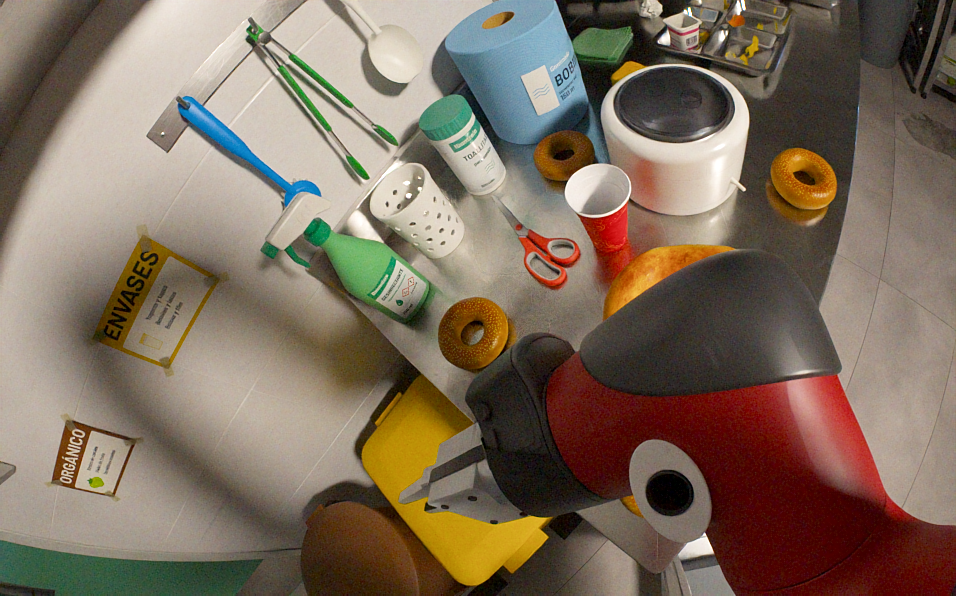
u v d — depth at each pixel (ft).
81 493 1.383
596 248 1.580
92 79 0.852
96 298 1.239
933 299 2.017
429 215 1.720
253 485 2.496
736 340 0.324
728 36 1.529
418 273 1.866
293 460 2.698
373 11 1.553
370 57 1.535
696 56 1.722
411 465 2.452
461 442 0.793
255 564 3.516
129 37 0.880
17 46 0.381
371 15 1.559
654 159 1.189
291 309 2.114
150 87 1.059
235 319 1.871
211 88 1.235
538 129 1.923
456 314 1.657
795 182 1.098
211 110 1.306
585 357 0.510
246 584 3.568
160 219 1.357
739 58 1.574
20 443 1.009
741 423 0.314
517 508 0.657
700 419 0.350
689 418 0.360
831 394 0.274
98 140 0.992
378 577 2.130
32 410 1.061
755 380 0.303
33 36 0.430
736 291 0.342
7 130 0.605
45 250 0.967
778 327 0.302
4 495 0.906
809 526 0.233
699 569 2.102
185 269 1.530
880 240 2.684
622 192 1.338
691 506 0.338
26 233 0.869
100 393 1.382
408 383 3.272
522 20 1.494
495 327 1.538
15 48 0.377
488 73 1.642
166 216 1.374
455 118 1.596
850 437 0.249
